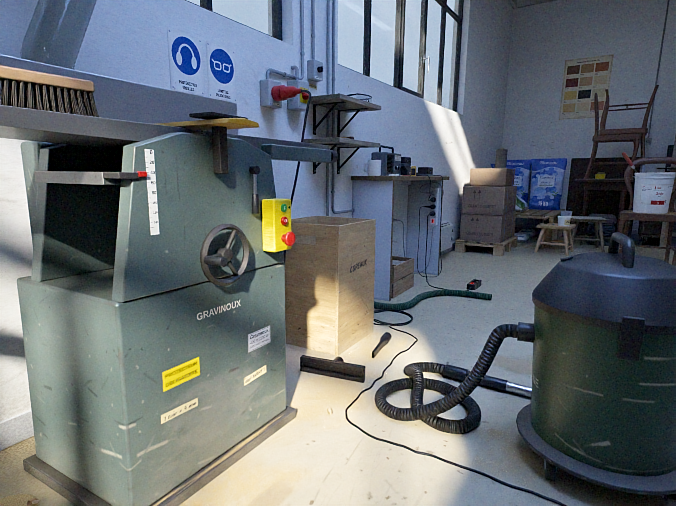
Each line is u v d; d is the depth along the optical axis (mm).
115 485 957
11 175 1187
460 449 1236
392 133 3102
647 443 1006
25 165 1081
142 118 1159
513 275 3418
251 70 1887
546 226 4361
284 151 1232
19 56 1179
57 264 1053
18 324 1236
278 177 2104
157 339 946
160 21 1508
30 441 1268
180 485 1044
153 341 938
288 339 1983
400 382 1556
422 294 2701
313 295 1878
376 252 2676
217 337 1093
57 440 1070
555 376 1091
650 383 976
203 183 1002
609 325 972
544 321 1114
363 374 1612
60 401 1035
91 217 1109
